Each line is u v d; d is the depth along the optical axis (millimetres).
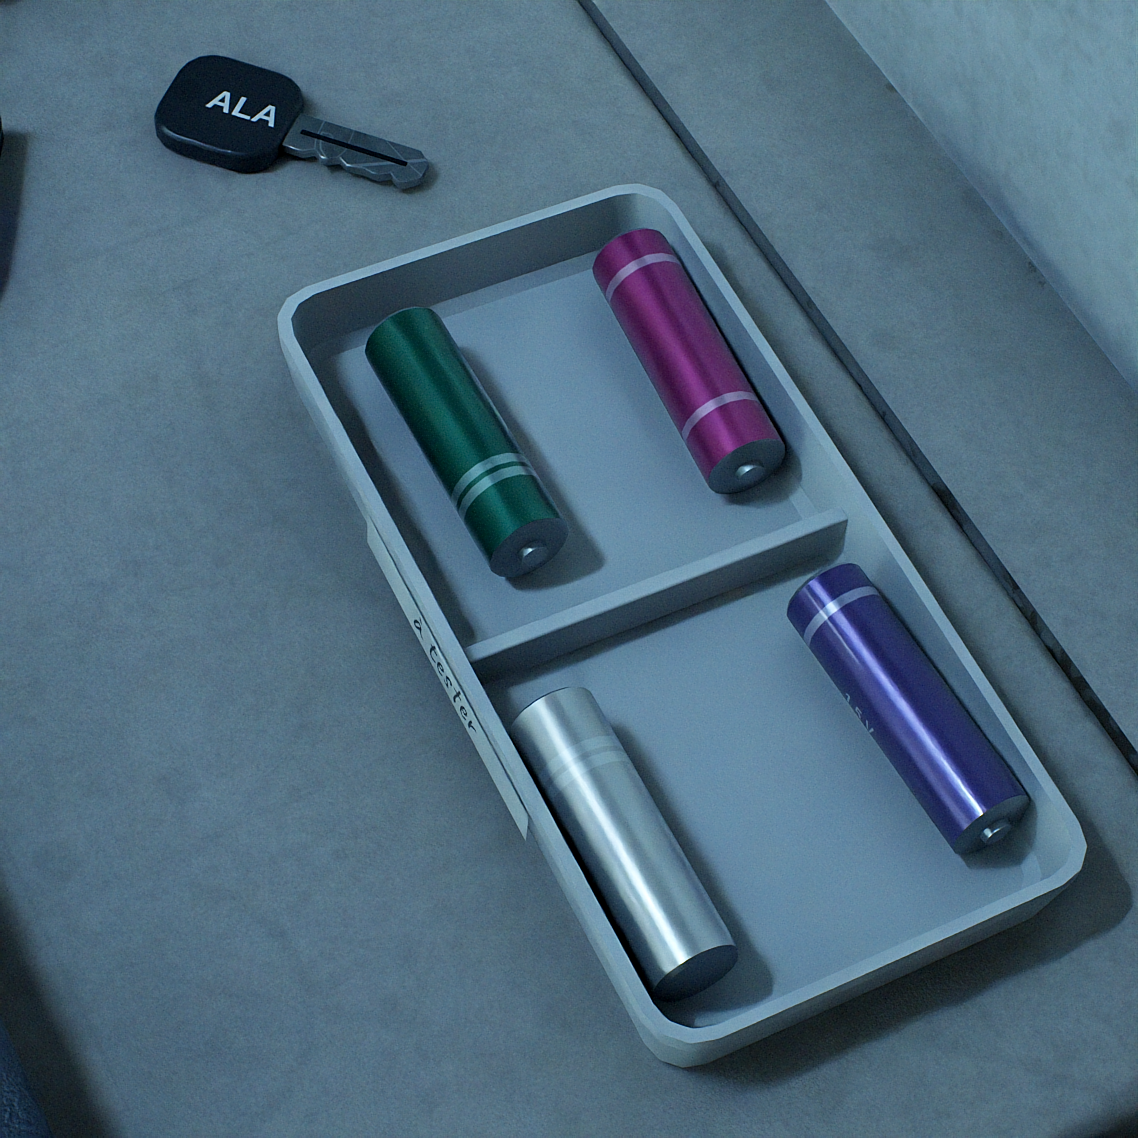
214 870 402
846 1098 389
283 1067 385
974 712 414
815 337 470
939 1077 391
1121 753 430
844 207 488
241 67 489
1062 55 449
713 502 444
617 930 392
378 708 420
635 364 459
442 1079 386
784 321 471
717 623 430
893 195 490
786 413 443
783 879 405
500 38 506
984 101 478
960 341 472
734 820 410
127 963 392
